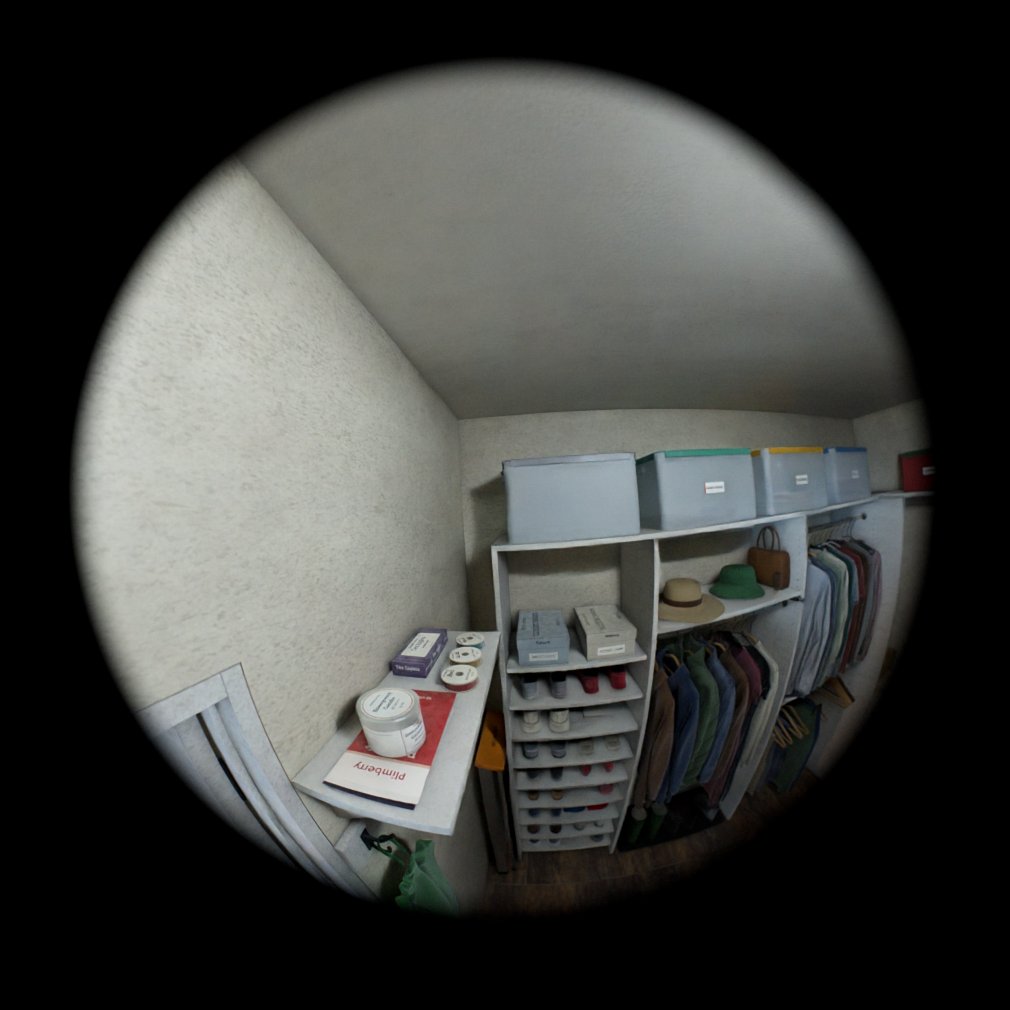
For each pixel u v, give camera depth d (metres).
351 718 0.351
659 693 0.846
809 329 0.470
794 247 0.249
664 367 0.871
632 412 1.346
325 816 0.203
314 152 0.153
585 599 1.316
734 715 0.719
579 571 1.327
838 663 0.675
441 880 0.251
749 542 1.243
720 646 0.952
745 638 0.915
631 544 1.157
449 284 0.486
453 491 1.239
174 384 0.150
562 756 0.963
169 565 0.145
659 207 0.279
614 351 0.785
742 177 0.170
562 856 0.838
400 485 0.706
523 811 0.998
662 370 0.896
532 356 0.821
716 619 0.875
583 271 0.459
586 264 0.438
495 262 0.435
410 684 0.480
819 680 0.674
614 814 0.878
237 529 0.235
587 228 0.348
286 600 0.296
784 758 0.716
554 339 0.725
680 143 0.156
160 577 0.133
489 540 1.373
